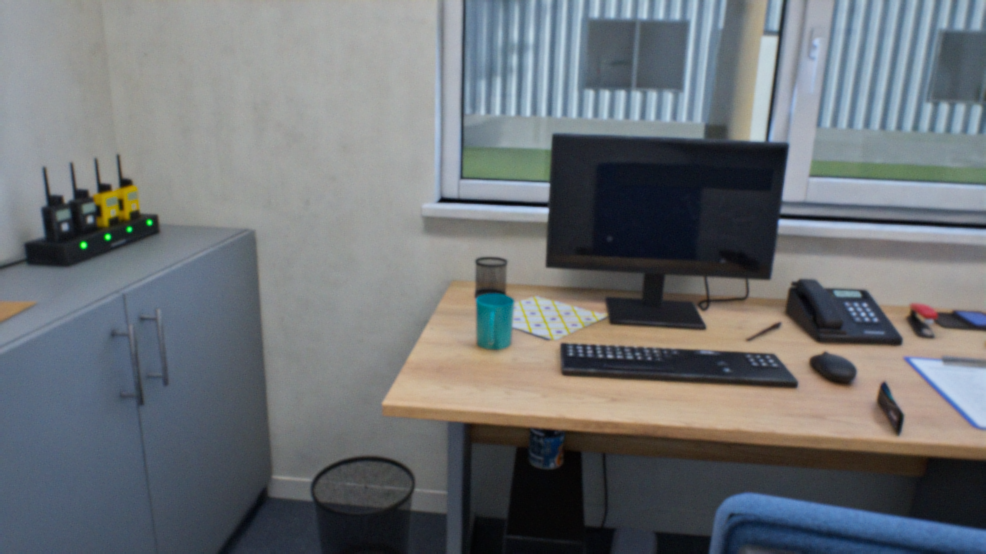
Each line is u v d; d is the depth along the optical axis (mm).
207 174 1893
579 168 1584
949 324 1640
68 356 1180
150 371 1431
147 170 1909
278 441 2101
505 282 1755
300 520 2040
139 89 1849
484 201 1897
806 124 1752
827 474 1939
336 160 1844
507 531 1450
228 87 1822
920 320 1647
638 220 1602
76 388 1205
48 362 1132
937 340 1540
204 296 1640
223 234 1823
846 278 1784
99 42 1800
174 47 1808
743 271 1607
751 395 1240
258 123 1839
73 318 1188
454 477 1723
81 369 1216
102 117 1832
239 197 1901
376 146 1822
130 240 1697
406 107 1786
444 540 1972
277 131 1840
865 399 1235
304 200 1884
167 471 1516
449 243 1873
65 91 1686
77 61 1721
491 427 1830
